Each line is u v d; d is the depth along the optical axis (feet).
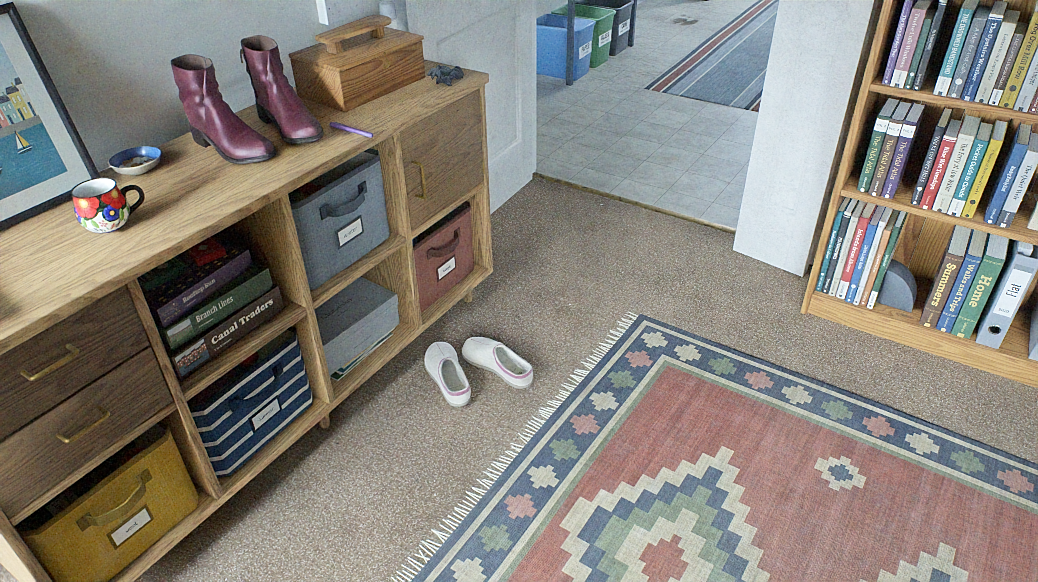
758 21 16.275
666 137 11.487
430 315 7.317
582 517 5.808
